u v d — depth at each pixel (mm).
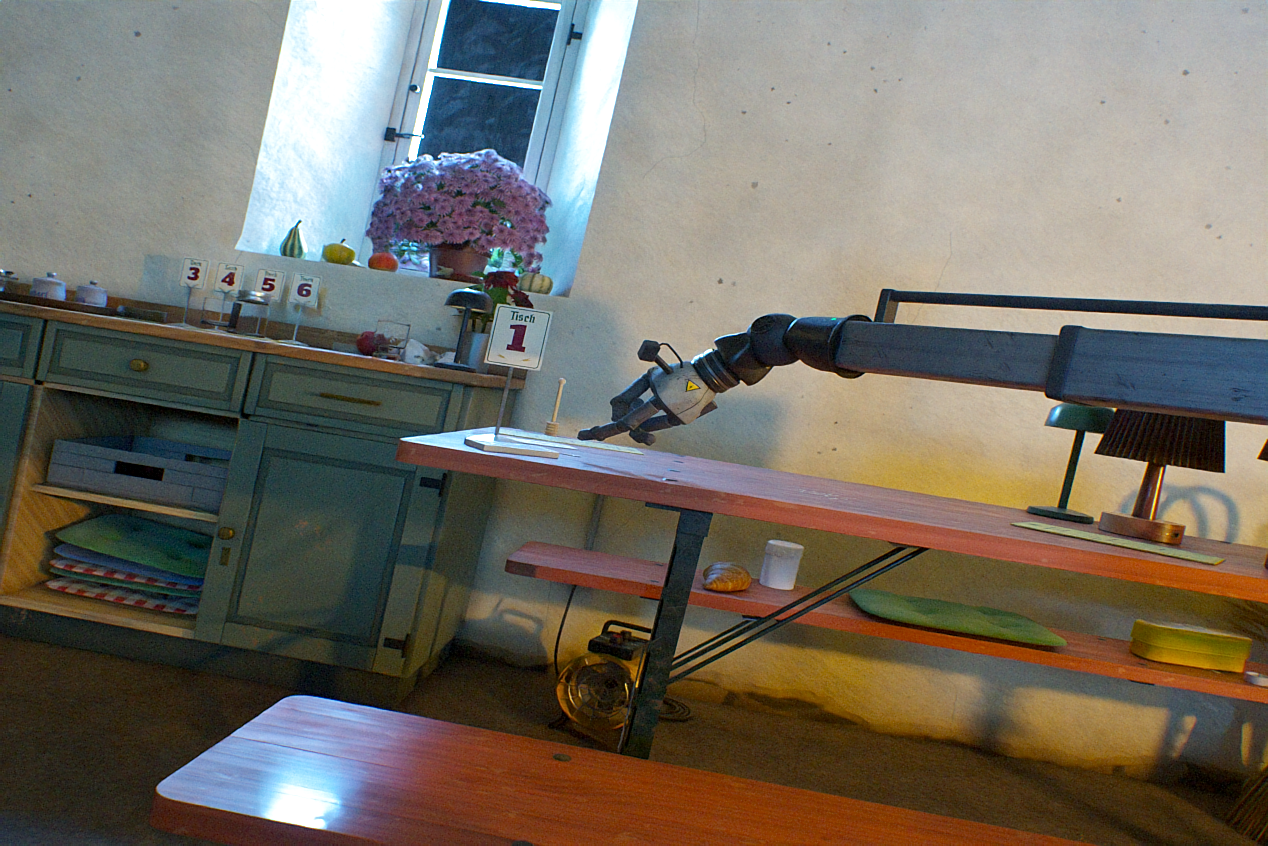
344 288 2545
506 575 2522
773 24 2430
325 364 2050
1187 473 2363
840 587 2449
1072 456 1476
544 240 2634
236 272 2443
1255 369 778
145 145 2590
